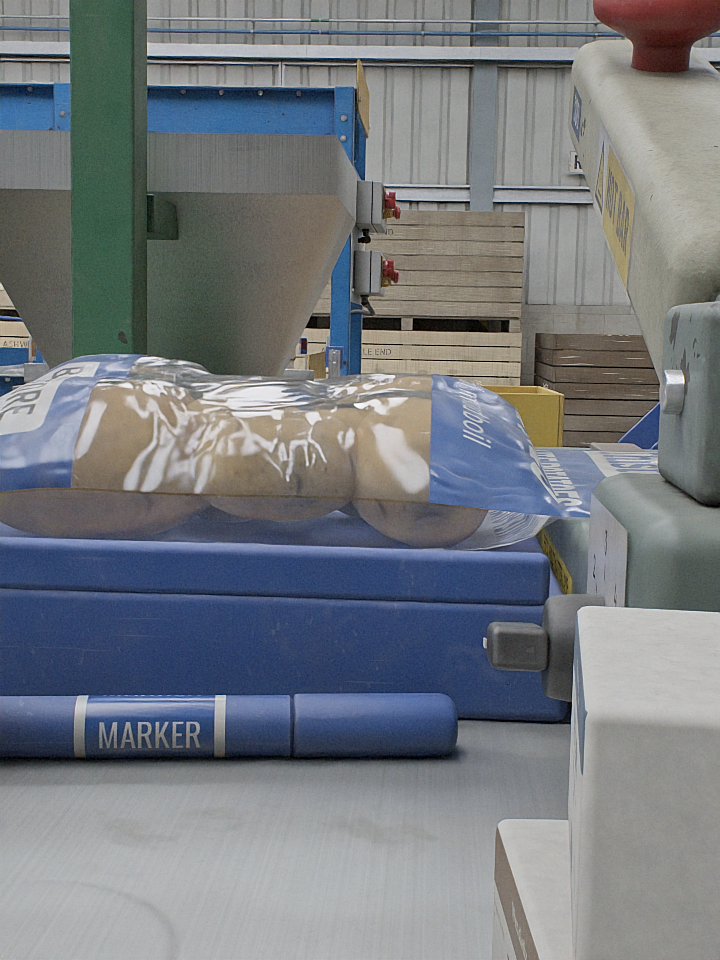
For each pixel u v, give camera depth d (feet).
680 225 1.200
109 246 3.413
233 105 11.541
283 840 1.019
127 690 1.350
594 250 39.428
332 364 10.275
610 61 1.916
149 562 1.334
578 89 1.993
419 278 35.285
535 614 1.318
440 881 0.951
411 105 39.250
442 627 1.325
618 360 32.290
